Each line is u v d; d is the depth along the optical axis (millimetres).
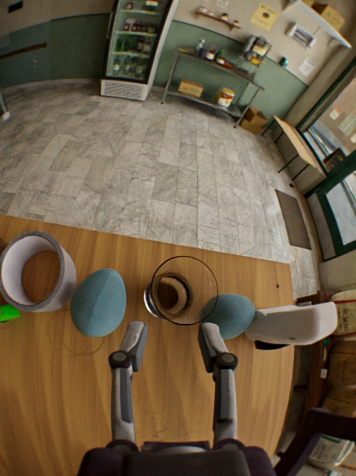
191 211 1293
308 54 937
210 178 1497
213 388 188
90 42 1137
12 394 106
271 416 180
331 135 6172
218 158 1663
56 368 148
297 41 795
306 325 131
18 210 916
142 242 242
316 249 1634
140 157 1371
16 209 913
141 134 1501
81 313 139
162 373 183
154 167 1365
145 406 159
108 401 150
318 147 3943
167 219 1210
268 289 272
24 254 172
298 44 862
